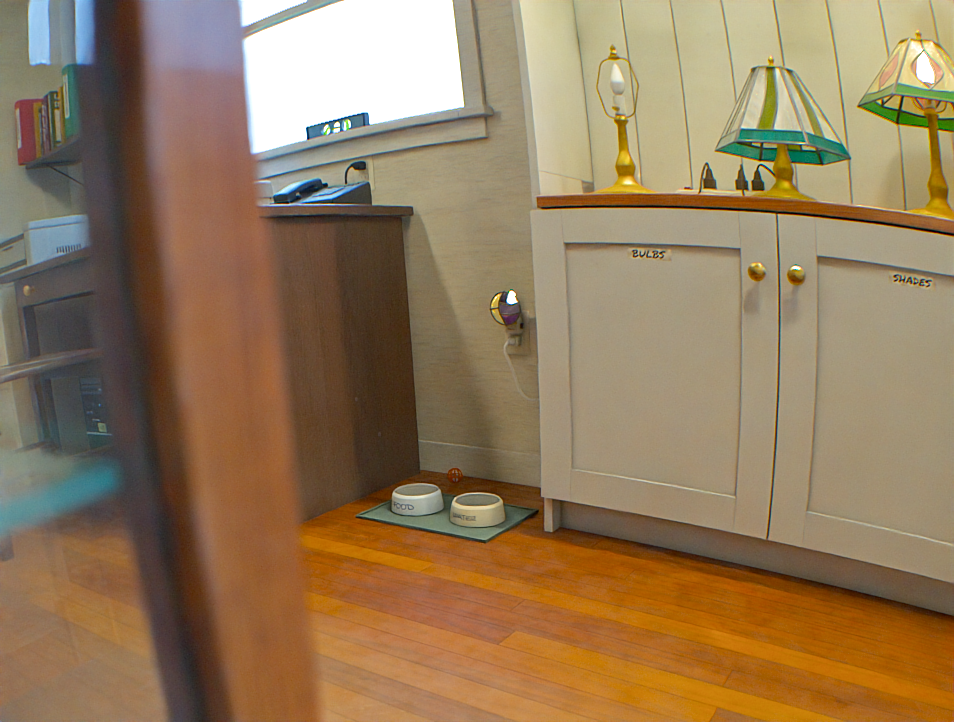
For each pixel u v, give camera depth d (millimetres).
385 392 1942
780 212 1043
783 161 1054
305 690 244
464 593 1387
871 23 895
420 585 1435
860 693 957
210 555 203
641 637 1181
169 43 147
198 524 199
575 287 1361
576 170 1421
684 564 1428
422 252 1886
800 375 1135
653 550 1504
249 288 190
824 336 1082
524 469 1948
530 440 1915
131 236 173
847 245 978
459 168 1707
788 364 1142
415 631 1268
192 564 207
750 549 1383
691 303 1224
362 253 1754
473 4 1448
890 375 1026
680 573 1391
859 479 1136
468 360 1938
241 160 175
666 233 1188
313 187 1791
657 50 1232
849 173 1107
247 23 161
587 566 1455
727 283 1162
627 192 1239
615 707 1011
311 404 1751
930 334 945
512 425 1933
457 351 1948
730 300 1172
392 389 1961
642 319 1301
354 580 1482
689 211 1141
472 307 1864
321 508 1859
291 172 2038
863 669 1013
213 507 199
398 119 1851
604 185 1473
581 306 1371
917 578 1156
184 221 169
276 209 1494
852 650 1067
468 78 1555
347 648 1234
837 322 1055
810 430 1161
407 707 1063
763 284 1112
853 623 1145
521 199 1644
